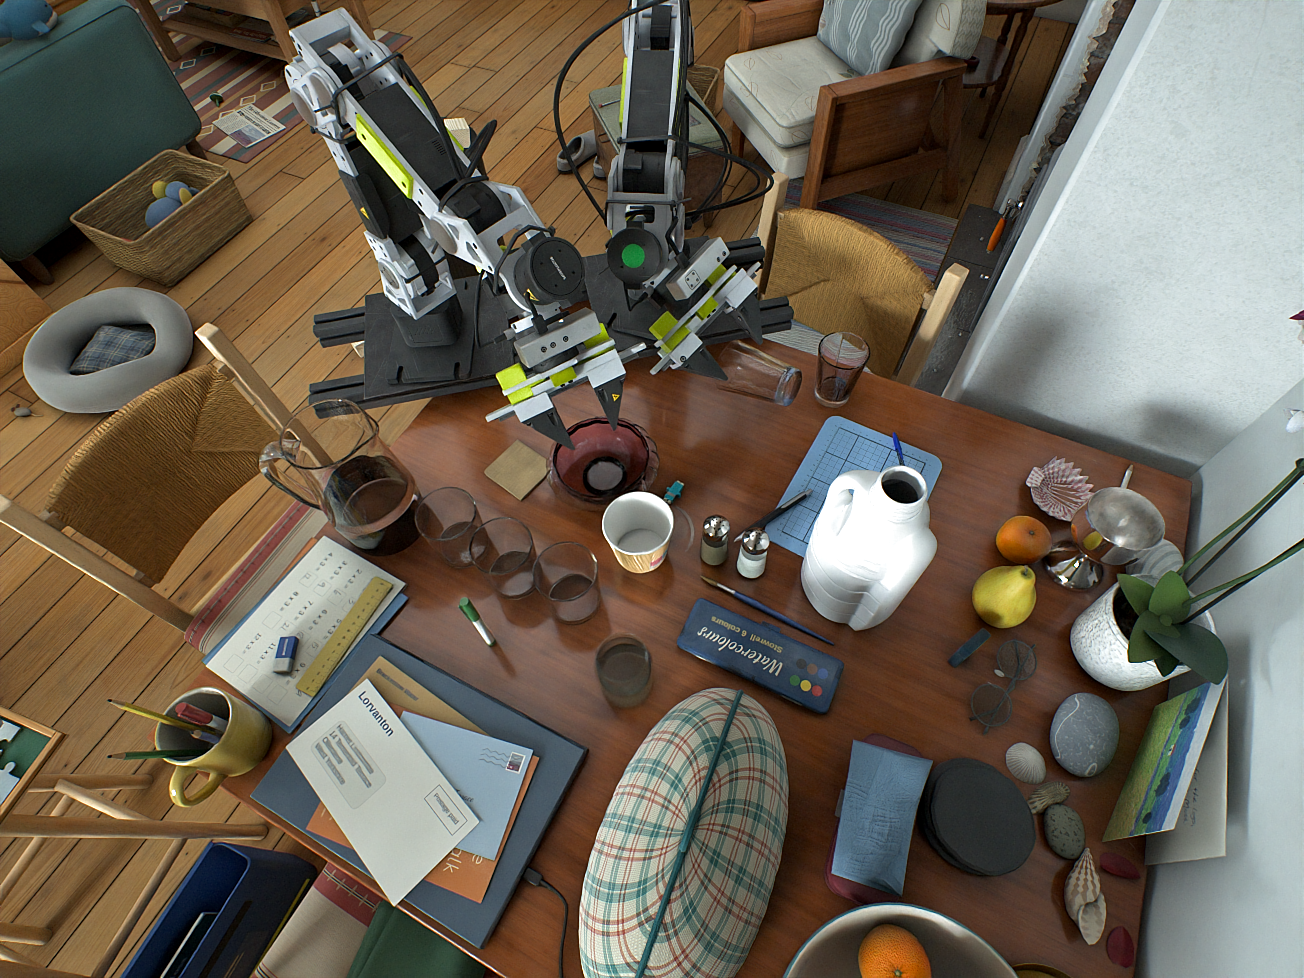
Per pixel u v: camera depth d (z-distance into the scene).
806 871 0.724
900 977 0.599
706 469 0.997
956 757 0.778
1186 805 0.683
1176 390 0.913
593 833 0.750
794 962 0.599
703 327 0.906
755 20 2.215
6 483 1.938
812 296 1.341
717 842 0.573
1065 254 0.842
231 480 1.209
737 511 0.958
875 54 2.039
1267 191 0.696
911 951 0.604
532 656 0.858
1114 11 1.799
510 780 0.757
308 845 0.753
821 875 0.721
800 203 2.277
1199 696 0.717
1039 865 0.718
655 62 0.846
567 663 0.852
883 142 2.181
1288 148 0.661
